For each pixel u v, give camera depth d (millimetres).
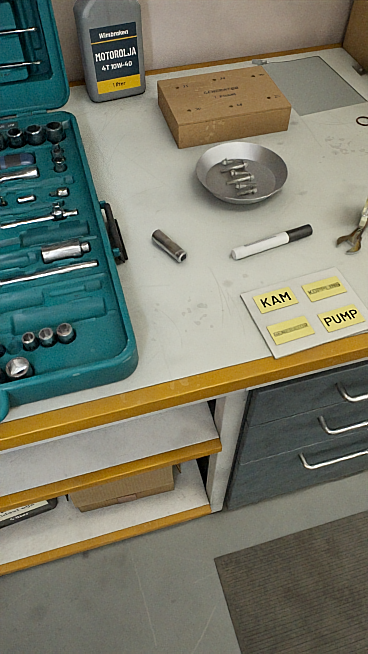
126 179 814
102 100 947
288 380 759
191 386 583
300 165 834
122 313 591
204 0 952
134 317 644
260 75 919
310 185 803
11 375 540
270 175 796
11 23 770
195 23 981
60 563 1287
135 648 1176
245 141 876
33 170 767
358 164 835
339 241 718
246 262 701
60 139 829
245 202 747
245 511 1363
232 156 822
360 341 620
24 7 783
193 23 980
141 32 879
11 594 1245
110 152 859
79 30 847
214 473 1078
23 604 1232
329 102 950
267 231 739
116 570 1276
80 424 566
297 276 685
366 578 1259
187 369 597
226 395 719
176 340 622
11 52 795
